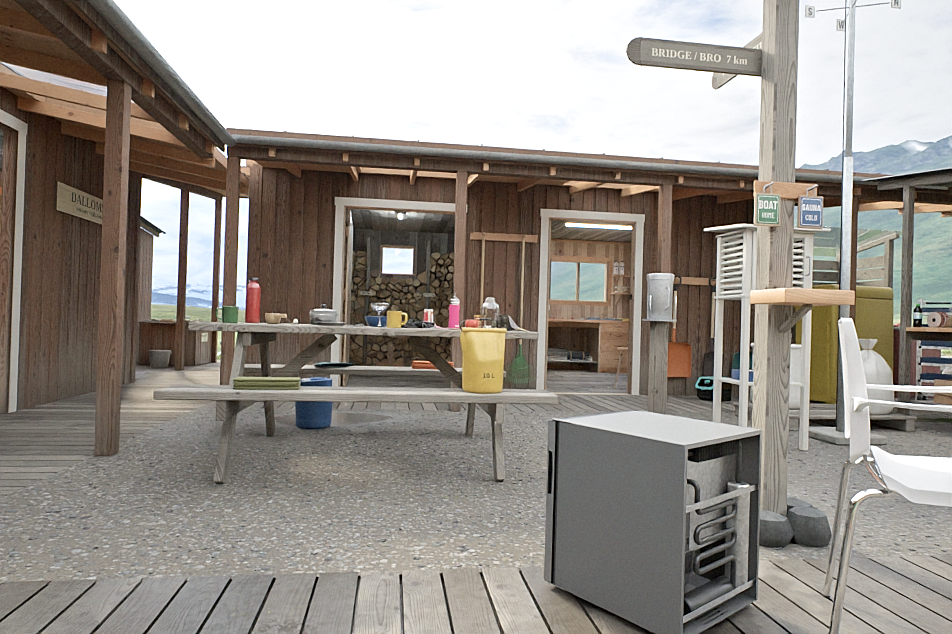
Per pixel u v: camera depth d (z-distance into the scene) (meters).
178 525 2.225
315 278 6.428
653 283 3.848
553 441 1.779
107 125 3.256
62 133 5.109
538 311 6.759
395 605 1.646
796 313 2.212
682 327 6.999
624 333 10.093
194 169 5.804
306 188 6.429
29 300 4.725
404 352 9.593
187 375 7.593
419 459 3.397
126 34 2.905
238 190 5.013
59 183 5.042
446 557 1.999
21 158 4.549
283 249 6.374
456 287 5.228
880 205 6.926
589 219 6.847
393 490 2.765
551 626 1.557
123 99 3.268
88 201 5.527
